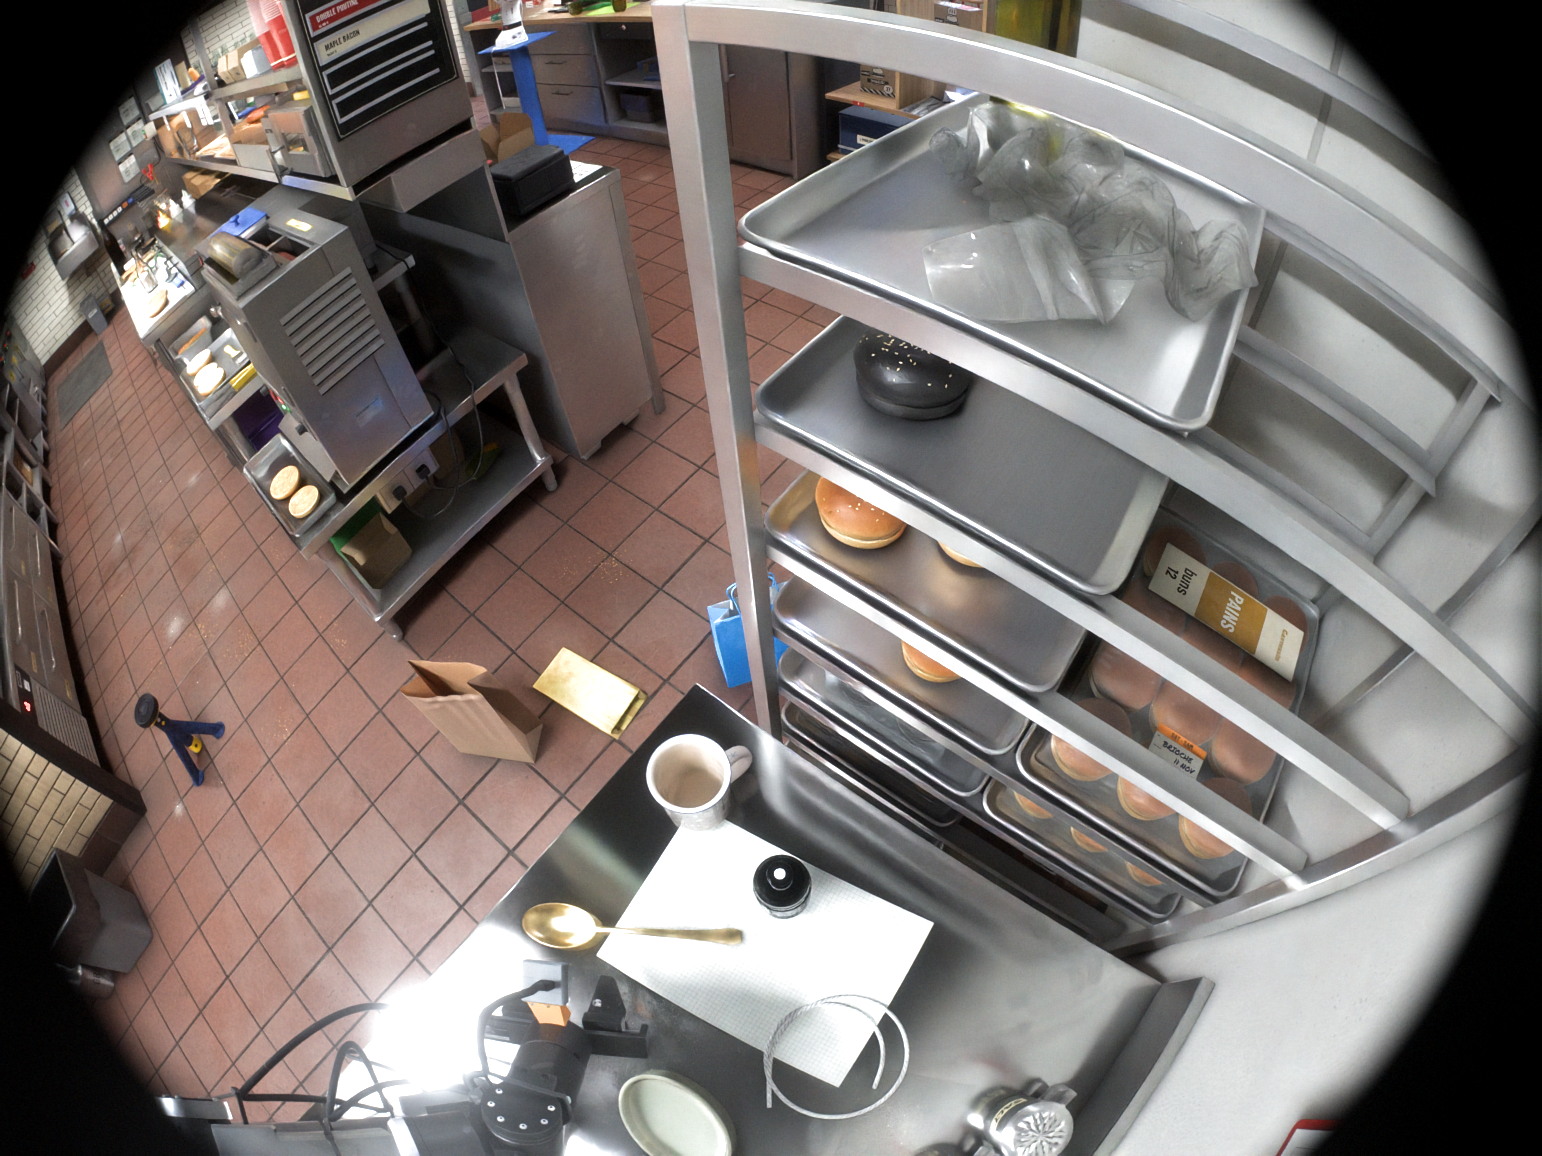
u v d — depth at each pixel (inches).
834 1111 23.29
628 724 71.52
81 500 101.65
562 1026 19.31
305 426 55.76
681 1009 26.19
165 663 78.05
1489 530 15.25
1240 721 16.70
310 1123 13.77
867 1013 25.64
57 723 57.47
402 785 68.39
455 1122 13.56
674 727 33.32
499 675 75.07
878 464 22.51
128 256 87.90
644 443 91.89
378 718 72.74
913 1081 23.76
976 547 19.89
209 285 49.43
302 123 39.81
